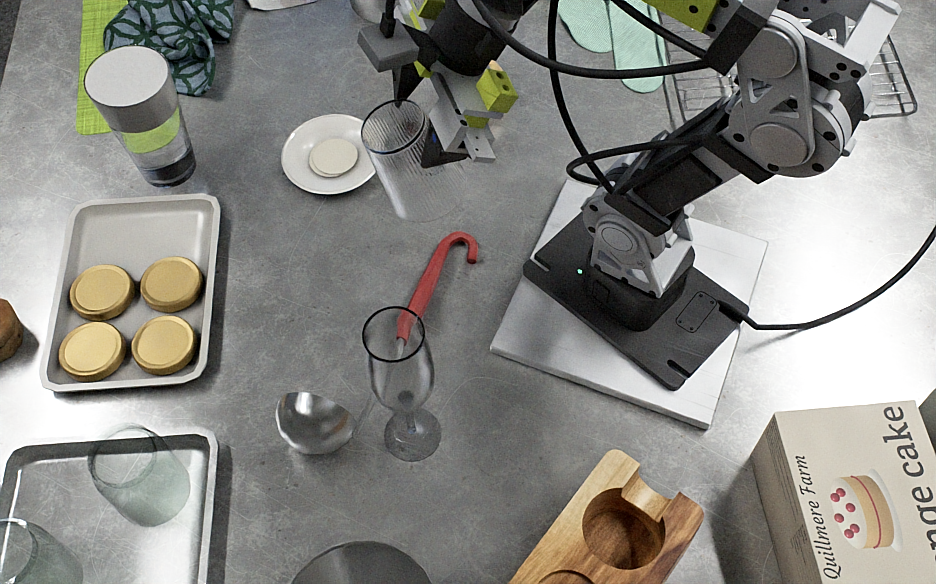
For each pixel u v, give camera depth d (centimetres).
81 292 108.2
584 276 106.3
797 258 109.8
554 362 102.2
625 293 98.1
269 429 100.9
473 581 92.4
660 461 98.0
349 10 131.9
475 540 94.4
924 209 112.7
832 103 68.7
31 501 97.6
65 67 127.8
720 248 108.9
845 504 84.7
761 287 108.0
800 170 74.2
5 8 261.9
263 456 99.4
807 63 66.1
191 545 94.8
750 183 115.3
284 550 94.4
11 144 121.3
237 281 110.2
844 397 101.0
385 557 87.8
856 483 85.6
